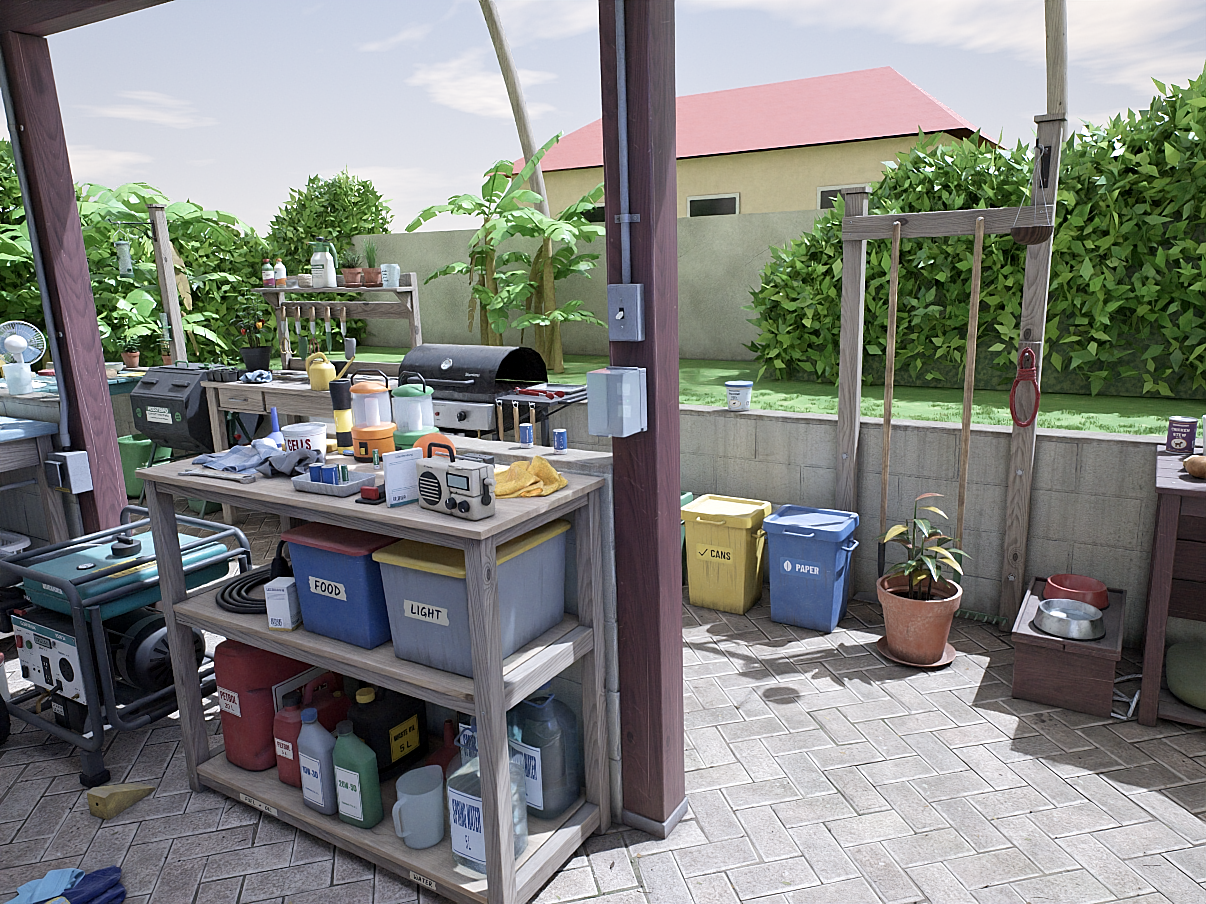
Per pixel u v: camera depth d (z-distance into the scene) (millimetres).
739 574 3415
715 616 3461
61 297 3126
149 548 2700
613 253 1895
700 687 2902
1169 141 7544
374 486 1996
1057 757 2459
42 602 2527
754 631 3317
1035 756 2470
